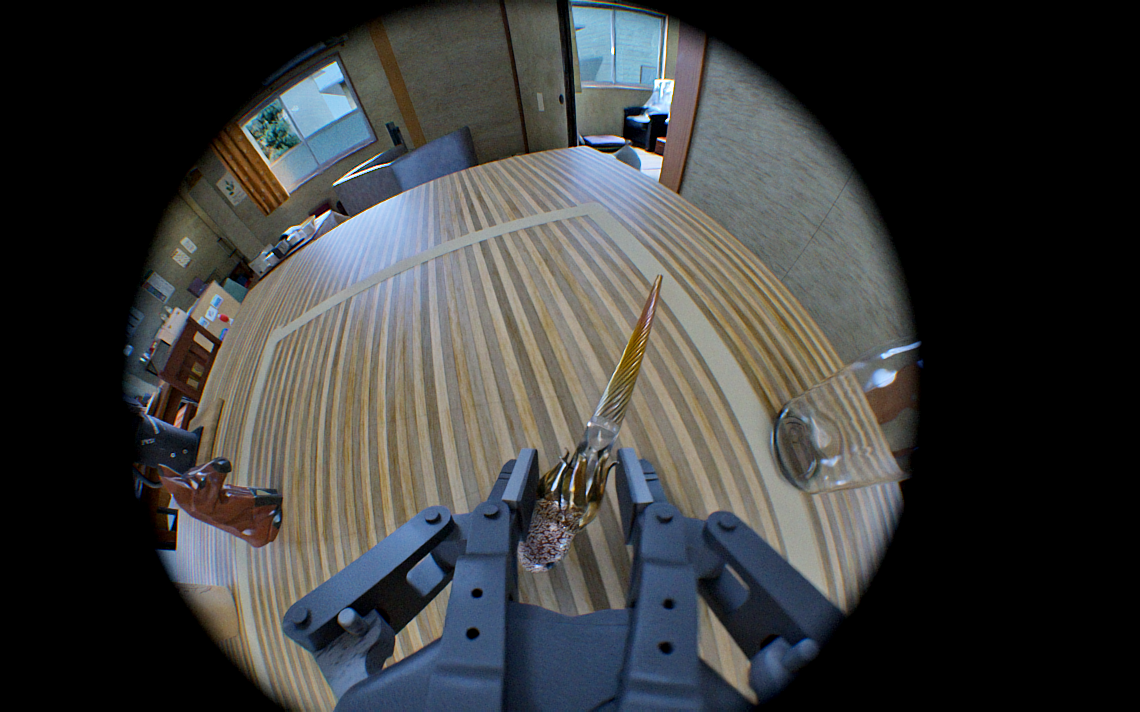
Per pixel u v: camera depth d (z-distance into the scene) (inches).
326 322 8.22
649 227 7.71
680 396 4.89
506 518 2.66
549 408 5.27
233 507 3.53
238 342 10.24
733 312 5.60
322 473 5.36
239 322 11.72
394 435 5.54
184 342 20.96
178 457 5.24
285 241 64.29
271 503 4.73
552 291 6.74
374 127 65.60
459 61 33.15
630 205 8.61
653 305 5.58
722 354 5.12
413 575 2.55
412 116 43.87
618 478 3.85
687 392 4.90
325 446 5.71
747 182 14.38
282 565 4.25
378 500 4.88
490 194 10.70
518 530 3.08
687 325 5.62
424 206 11.55
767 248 16.19
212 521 2.91
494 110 49.02
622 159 63.57
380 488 5.00
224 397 8.11
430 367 6.23
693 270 6.47
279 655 2.88
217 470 3.31
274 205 68.81
